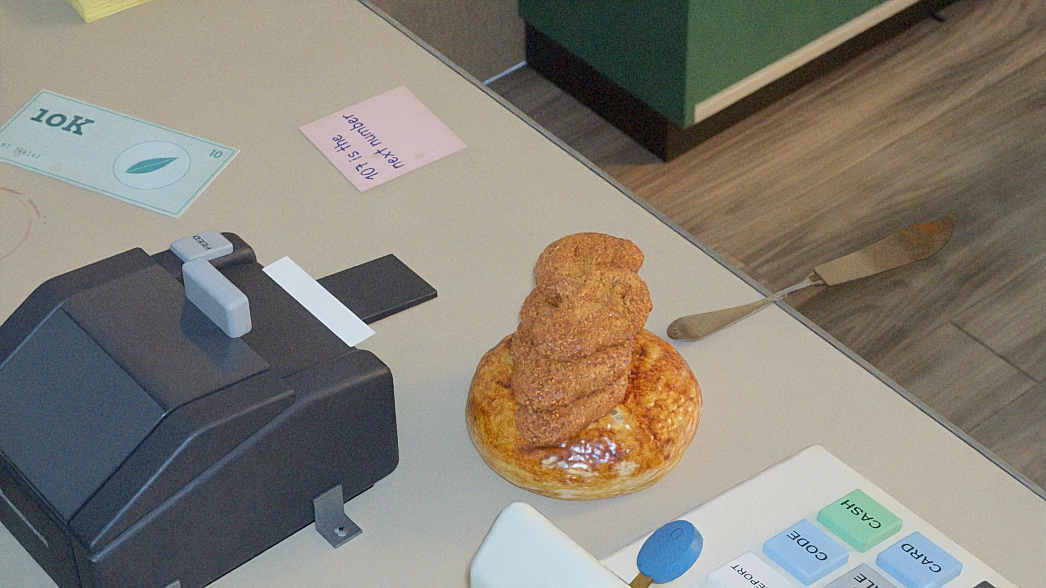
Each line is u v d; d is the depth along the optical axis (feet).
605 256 3.519
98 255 3.968
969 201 8.713
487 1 9.077
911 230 3.937
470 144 4.181
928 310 8.260
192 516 3.270
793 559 3.234
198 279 3.367
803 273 8.424
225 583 3.406
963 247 8.516
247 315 3.353
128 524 3.191
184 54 4.404
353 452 3.442
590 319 3.377
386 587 3.394
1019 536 3.447
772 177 8.841
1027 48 9.439
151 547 3.245
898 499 3.508
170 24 4.480
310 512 3.450
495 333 3.802
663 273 3.907
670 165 8.908
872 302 8.299
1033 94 9.207
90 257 3.964
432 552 3.444
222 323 3.361
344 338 3.478
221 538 3.340
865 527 3.309
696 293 3.867
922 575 3.237
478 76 9.281
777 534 3.276
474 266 3.929
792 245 8.542
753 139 9.020
